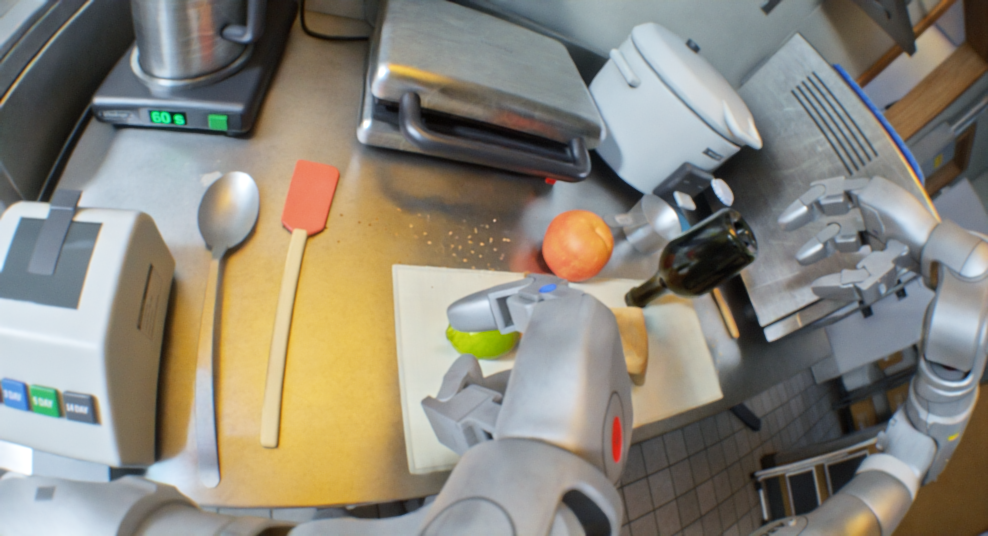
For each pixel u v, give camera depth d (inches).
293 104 15.51
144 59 9.52
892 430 7.78
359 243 13.92
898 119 41.98
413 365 12.61
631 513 50.26
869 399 92.52
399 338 12.85
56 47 6.74
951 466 30.11
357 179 15.25
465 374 7.45
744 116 18.94
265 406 9.47
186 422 8.25
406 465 10.87
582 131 17.11
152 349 7.75
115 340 5.68
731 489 61.61
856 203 9.63
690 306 21.73
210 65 11.24
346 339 12.00
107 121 9.66
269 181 13.24
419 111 13.42
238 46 12.12
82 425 4.66
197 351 8.81
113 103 9.22
